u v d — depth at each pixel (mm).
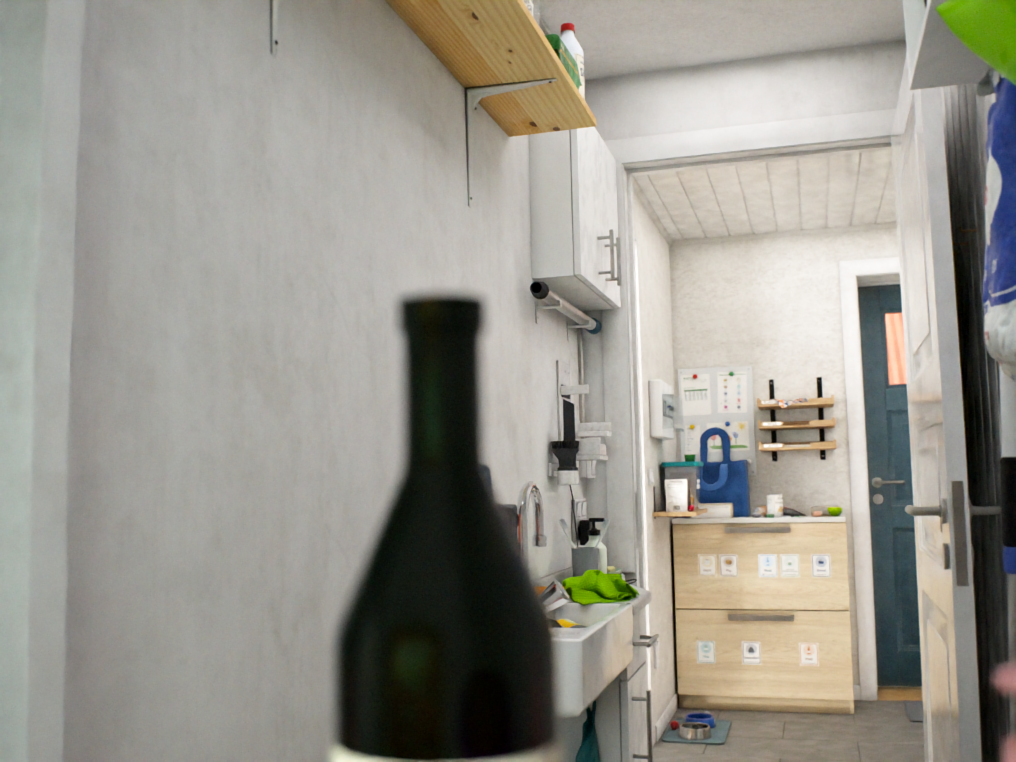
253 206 1248
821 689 4509
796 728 4279
